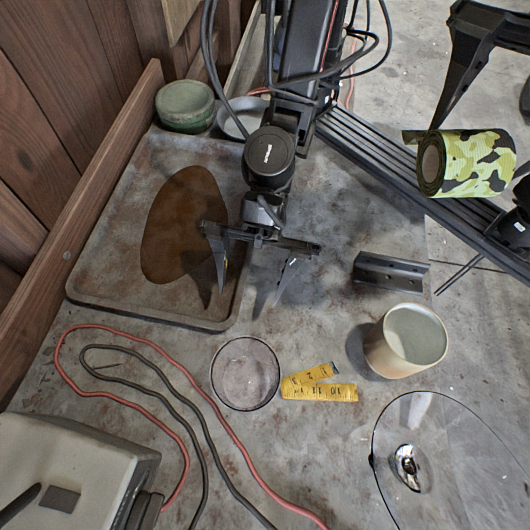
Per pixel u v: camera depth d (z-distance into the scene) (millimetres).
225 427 465
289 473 442
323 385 482
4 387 466
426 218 1737
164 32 842
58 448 343
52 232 526
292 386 474
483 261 1611
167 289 569
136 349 522
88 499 324
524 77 2338
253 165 419
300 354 520
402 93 2257
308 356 519
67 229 539
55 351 514
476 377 1345
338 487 436
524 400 1314
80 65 677
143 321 545
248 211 399
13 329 459
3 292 580
